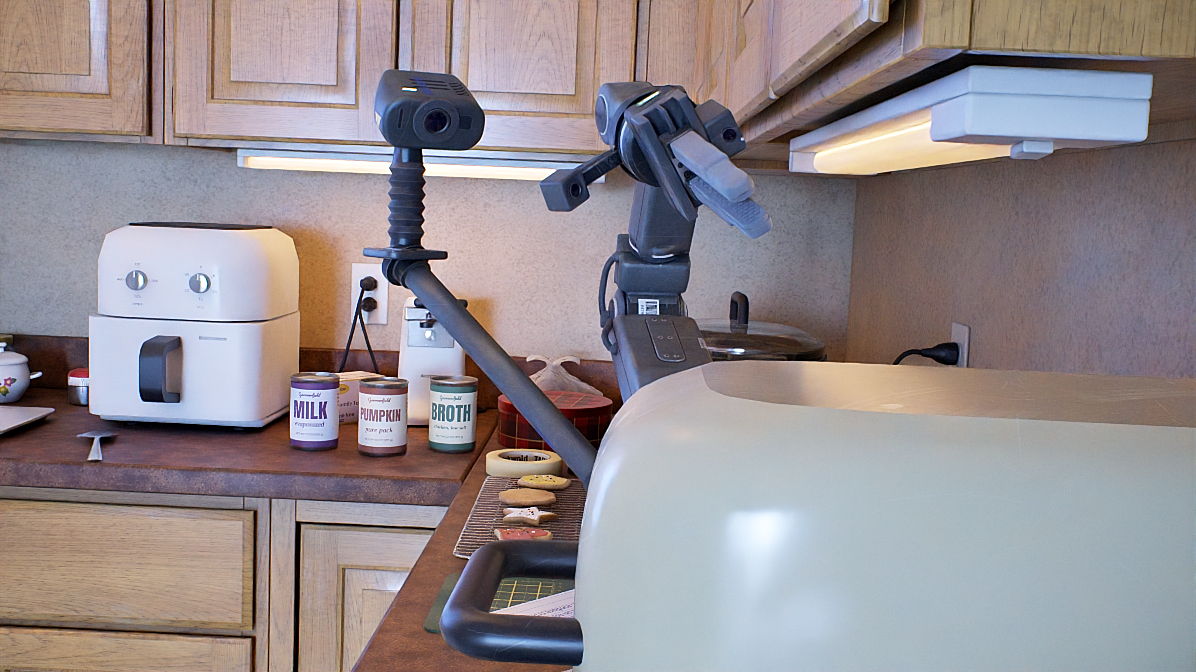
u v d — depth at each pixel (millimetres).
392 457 1893
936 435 271
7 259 2383
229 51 2011
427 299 1133
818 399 292
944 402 296
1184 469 265
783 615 268
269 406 2060
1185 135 937
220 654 1808
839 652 267
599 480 294
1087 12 494
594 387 2362
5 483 1776
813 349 1748
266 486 1768
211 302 1968
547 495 1581
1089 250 1143
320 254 2368
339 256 2368
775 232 2344
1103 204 1114
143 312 1974
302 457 1865
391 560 1813
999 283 1413
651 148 840
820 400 291
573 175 880
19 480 1775
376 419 1884
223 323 1971
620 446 294
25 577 1802
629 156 880
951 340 1589
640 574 277
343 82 2015
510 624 294
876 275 2108
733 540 269
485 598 317
